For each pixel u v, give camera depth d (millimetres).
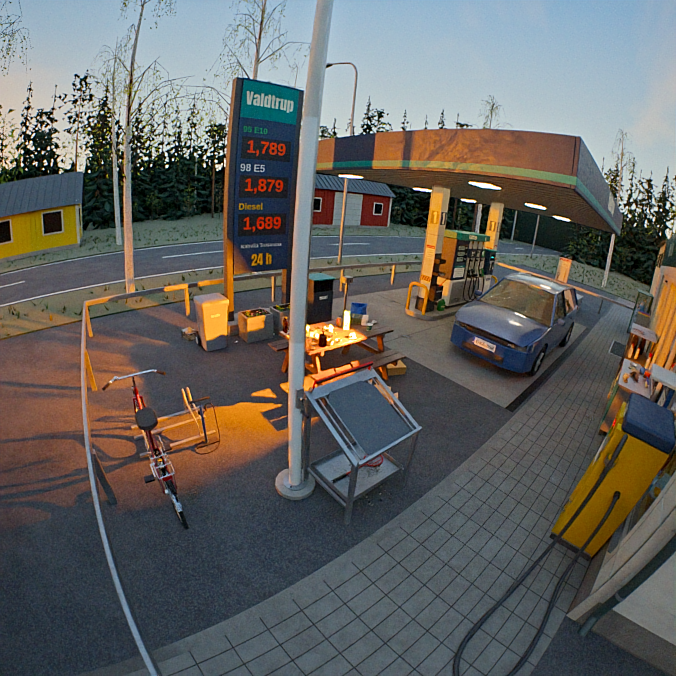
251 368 4914
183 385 4282
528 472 3236
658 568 1068
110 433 3166
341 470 2929
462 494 2967
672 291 4626
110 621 1395
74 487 2365
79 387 3825
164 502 2518
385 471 2955
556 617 1657
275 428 3714
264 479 2987
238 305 7475
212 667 1328
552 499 2840
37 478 2287
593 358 6467
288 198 5758
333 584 2062
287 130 5159
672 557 1070
